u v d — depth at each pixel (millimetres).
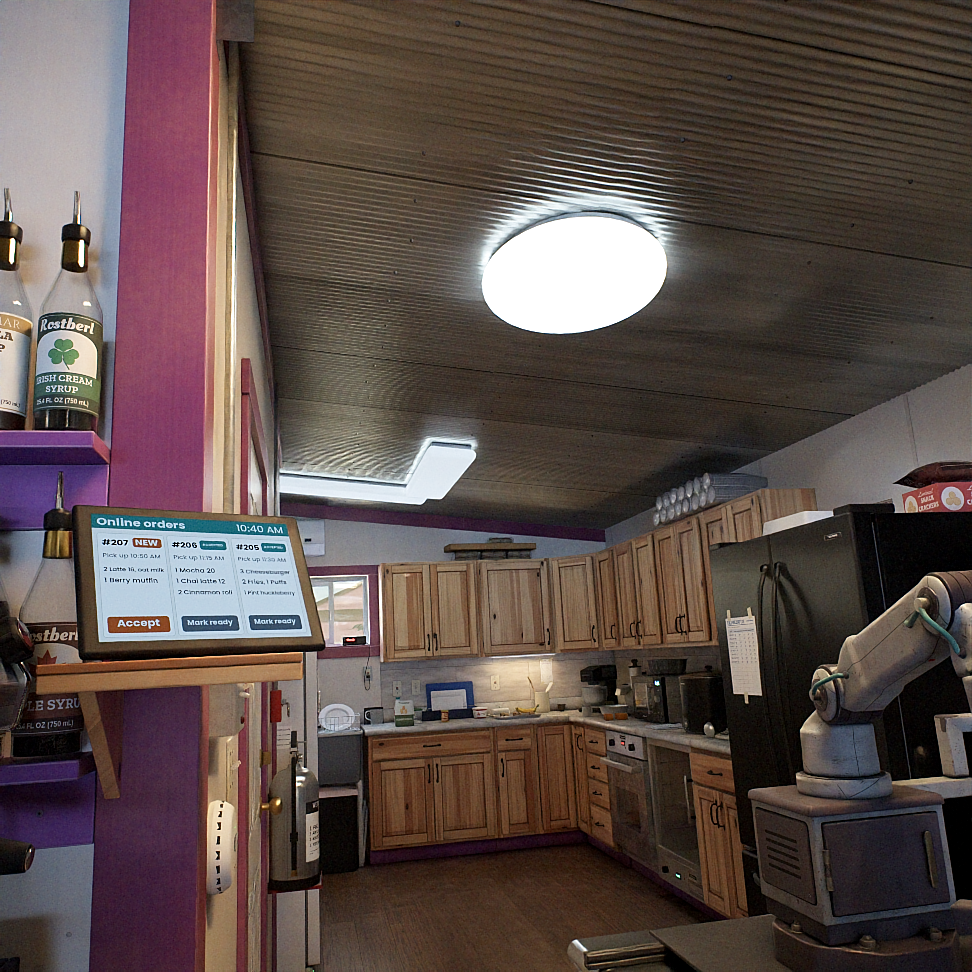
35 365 1111
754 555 2992
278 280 2859
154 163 1186
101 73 1218
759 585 2902
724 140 2019
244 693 1310
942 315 2881
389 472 5576
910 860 1089
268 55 1810
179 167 1192
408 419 4379
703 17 1643
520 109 1932
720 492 4550
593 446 4705
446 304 2976
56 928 980
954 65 1744
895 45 1690
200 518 982
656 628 5427
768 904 1190
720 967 1126
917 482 2731
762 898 2956
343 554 6790
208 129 1214
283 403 4203
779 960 1132
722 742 4071
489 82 1850
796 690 2742
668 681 5161
